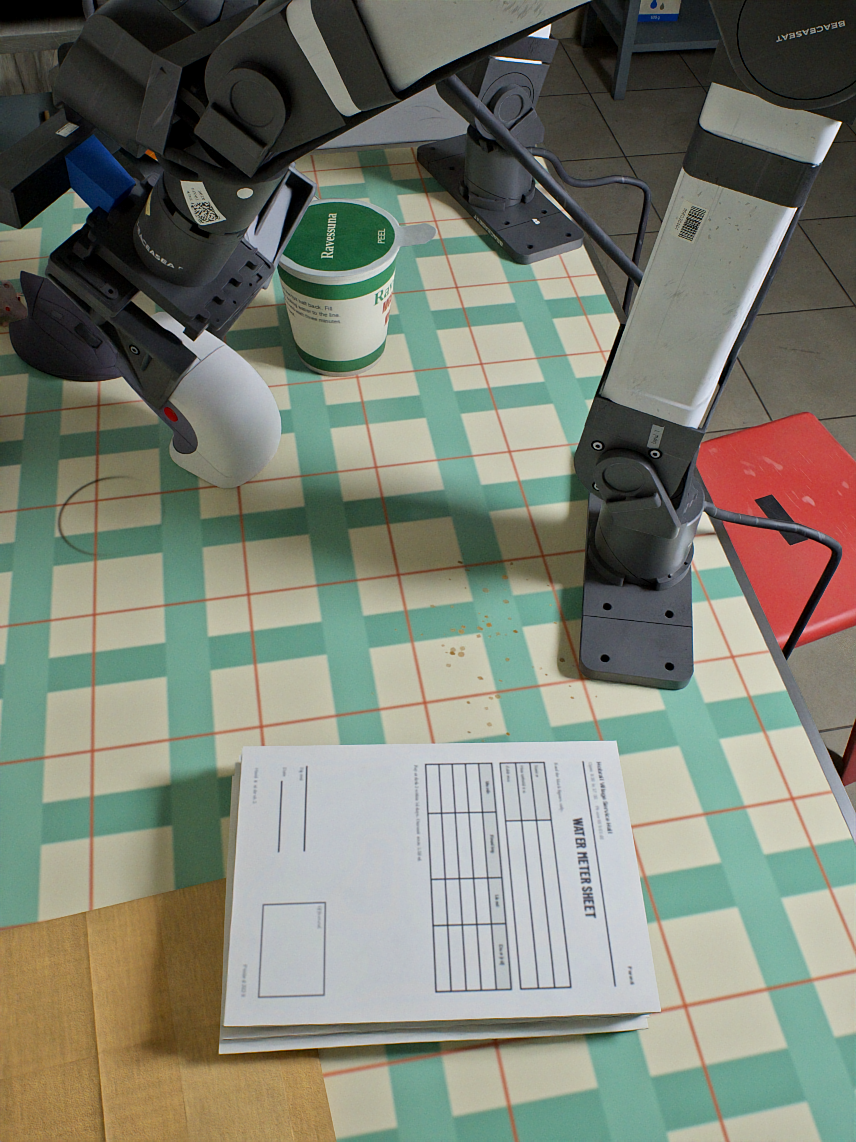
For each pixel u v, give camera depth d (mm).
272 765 569
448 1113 493
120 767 602
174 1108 488
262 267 683
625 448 587
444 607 678
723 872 571
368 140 2308
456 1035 501
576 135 2448
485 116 533
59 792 591
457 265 905
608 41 2754
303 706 630
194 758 607
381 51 462
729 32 390
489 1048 512
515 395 804
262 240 709
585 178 2333
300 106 490
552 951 512
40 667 643
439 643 661
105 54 520
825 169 2386
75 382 803
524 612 677
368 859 537
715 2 384
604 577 682
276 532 714
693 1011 525
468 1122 491
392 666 649
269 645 657
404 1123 490
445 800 560
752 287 496
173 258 601
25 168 580
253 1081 496
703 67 2678
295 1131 483
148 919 544
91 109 536
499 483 747
